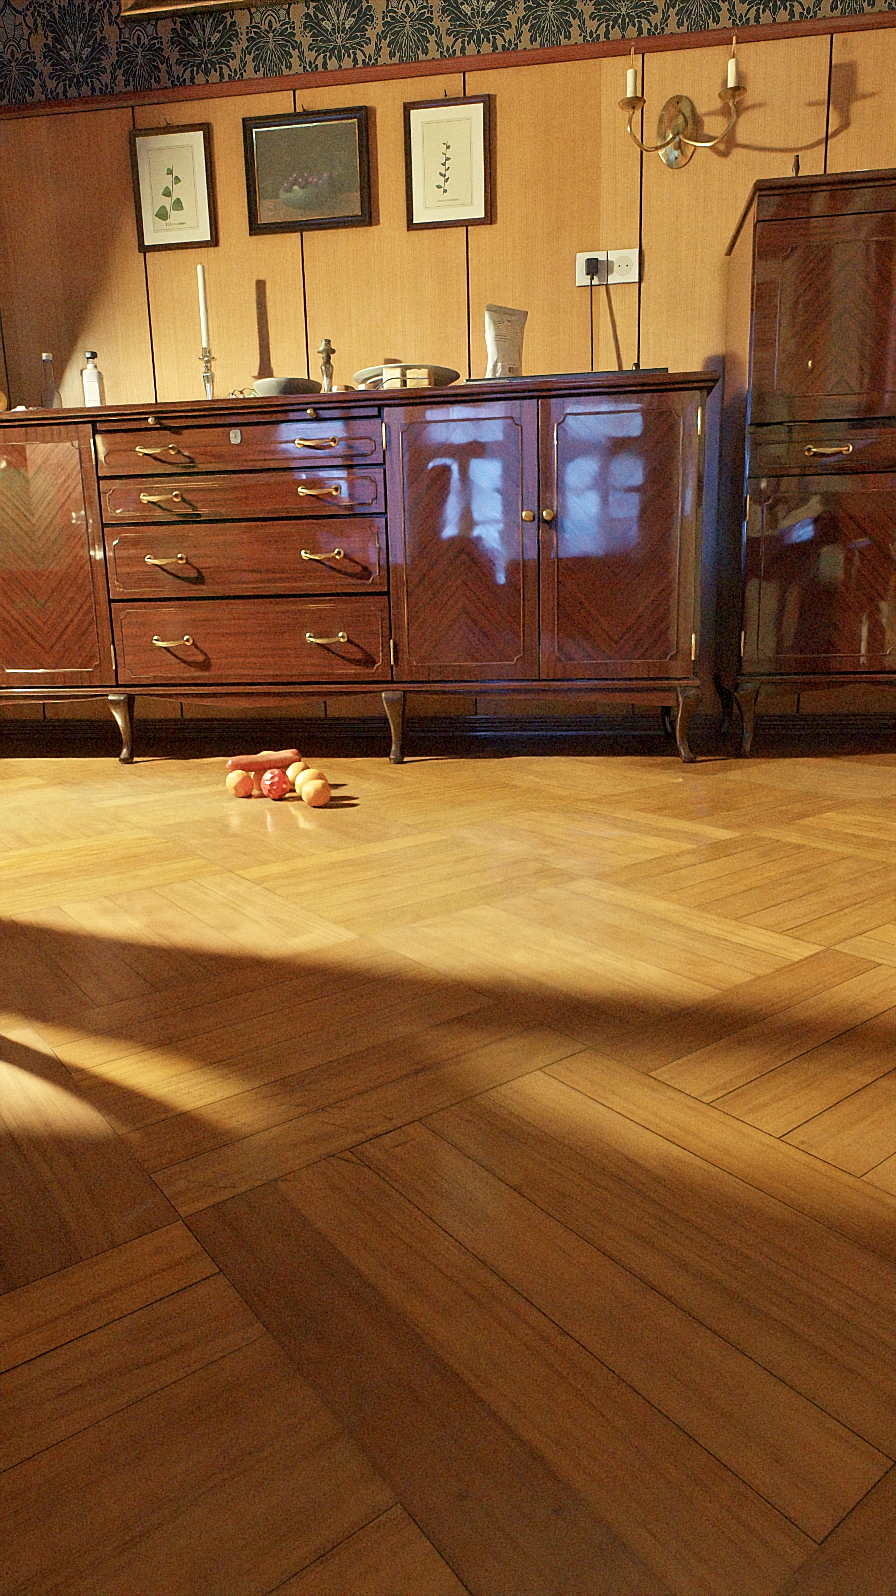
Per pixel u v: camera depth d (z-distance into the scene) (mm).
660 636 2270
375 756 2552
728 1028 891
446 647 2346
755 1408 473
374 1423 470
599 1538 410
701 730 2814
